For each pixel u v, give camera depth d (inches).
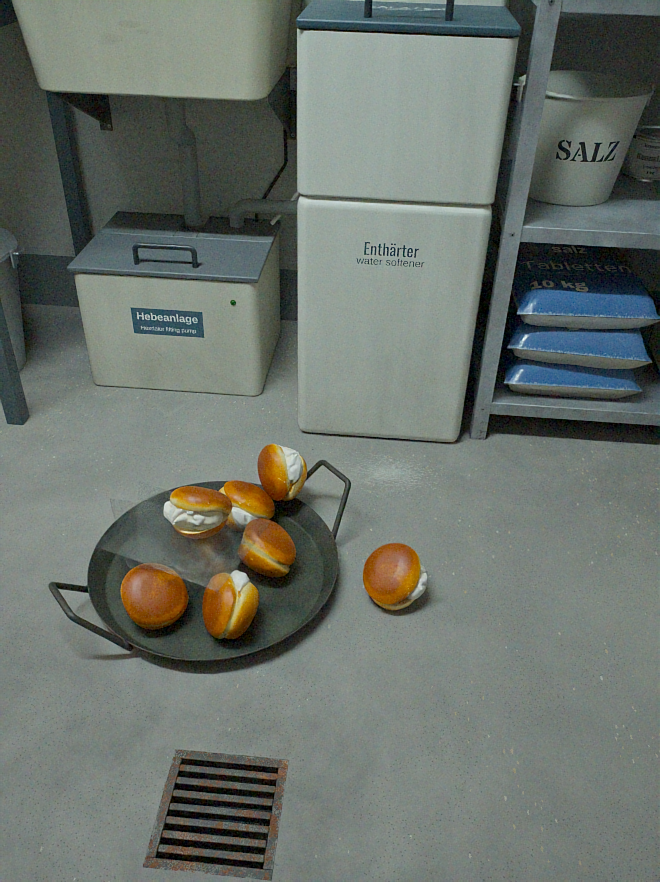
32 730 40.34
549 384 59.66
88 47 52.11
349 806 37.45
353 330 56.19
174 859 39.06
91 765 38.84
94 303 62.56
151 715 41.22
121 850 35.51
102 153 69.95
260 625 46.25
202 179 70.54
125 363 65.69
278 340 74.80
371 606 47.77
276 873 34.86
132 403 65.33
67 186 69.61
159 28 50.91
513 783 38.61
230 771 38.78
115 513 54.10
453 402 59.05
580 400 60.85
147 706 41.66
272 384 68.31
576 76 57.05
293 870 34.98
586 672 44.16
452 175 49.08
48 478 57.03
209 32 50.80
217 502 45.05
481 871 35.14
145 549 51.19
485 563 51.02
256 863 35.37
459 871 35.12
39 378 68.17
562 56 62.10
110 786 37.97
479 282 53.38
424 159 48.66
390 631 46.22
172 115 60.24
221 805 37.82
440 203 50.62
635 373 64.43
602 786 38.60
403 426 60.77
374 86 46.42
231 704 41.89
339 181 49.94
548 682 43.55
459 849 35.92
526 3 60.16
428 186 49.62
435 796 37.97
